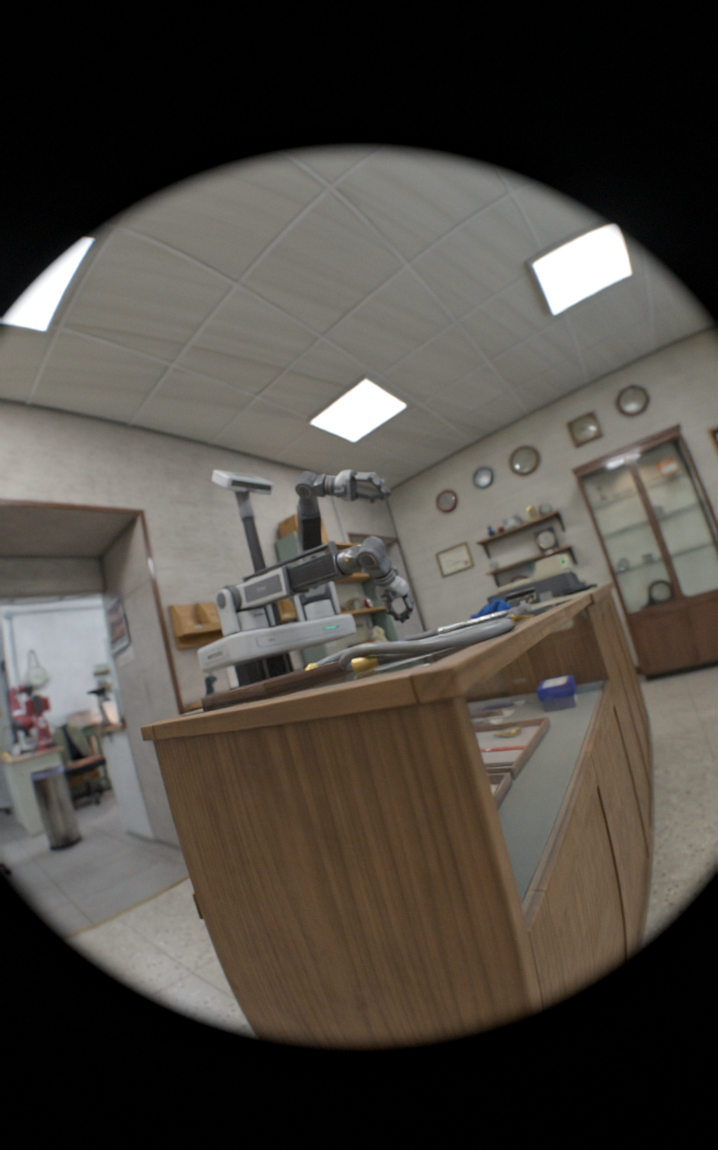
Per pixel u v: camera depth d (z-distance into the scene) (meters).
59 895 1.862
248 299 1.823
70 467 2.086
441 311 2.237
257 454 3.297
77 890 1.927
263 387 2.513
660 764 1.718
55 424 2.067
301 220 1.482
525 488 3.932
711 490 2.965
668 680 2.931
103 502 2.195
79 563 2.646
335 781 0.397
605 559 3.534
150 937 1.401
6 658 4.632
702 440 2.967
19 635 4.832
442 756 0.323
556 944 0.355
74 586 2.579
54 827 2.740
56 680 5.047
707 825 1.143
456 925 0.321
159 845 2.484
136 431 2.486
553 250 1.851
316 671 0.602
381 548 1.009
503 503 4.077
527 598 1.084
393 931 0.364
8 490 1.796
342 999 0.418
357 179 1.339
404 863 0.352
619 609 3.485
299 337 2.175
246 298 1.813
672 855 1.089
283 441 3.215
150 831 2.610
